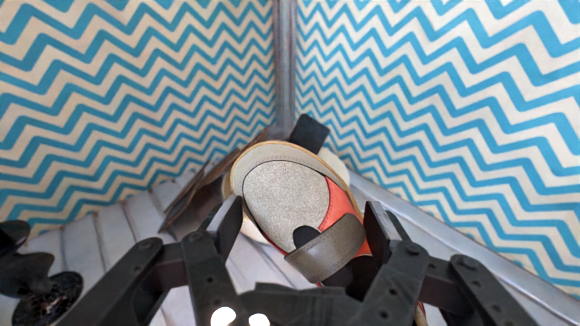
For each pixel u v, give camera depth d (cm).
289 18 50.6
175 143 48.8
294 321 6.7
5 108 30.9
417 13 33.8
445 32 32.2
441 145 38.1
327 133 43.1
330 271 11.4
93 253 36.9
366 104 45.9
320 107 55.7
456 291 8.5
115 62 36.4
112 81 37.2
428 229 41.3
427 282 8.9
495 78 30.0
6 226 26.5
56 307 30.0
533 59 26.9
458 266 8.6
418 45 35.2
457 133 35.7
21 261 26.7
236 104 54.6
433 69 34.9
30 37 29.7
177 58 42.0
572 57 24.7
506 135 31.3
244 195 14.2
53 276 33.5
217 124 53.6
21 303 30.6
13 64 29.7
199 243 9.7
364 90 45.0
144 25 36.8
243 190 14.1
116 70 37.0
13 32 28.6
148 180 48.4
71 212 41.4
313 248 11.9
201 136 52.1
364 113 47.0
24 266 27.1
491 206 35.9
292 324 6.6
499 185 34.0
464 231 40.5
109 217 42.9
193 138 51.0
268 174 13.6
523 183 31.8
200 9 41.1
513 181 32.6
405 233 11.2
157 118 44.2
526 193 32.0
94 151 39.7
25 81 31.0
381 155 47.6
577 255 30.4
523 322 6.6
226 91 51.4
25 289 26.5
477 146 34.3
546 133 28.4
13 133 32.4
